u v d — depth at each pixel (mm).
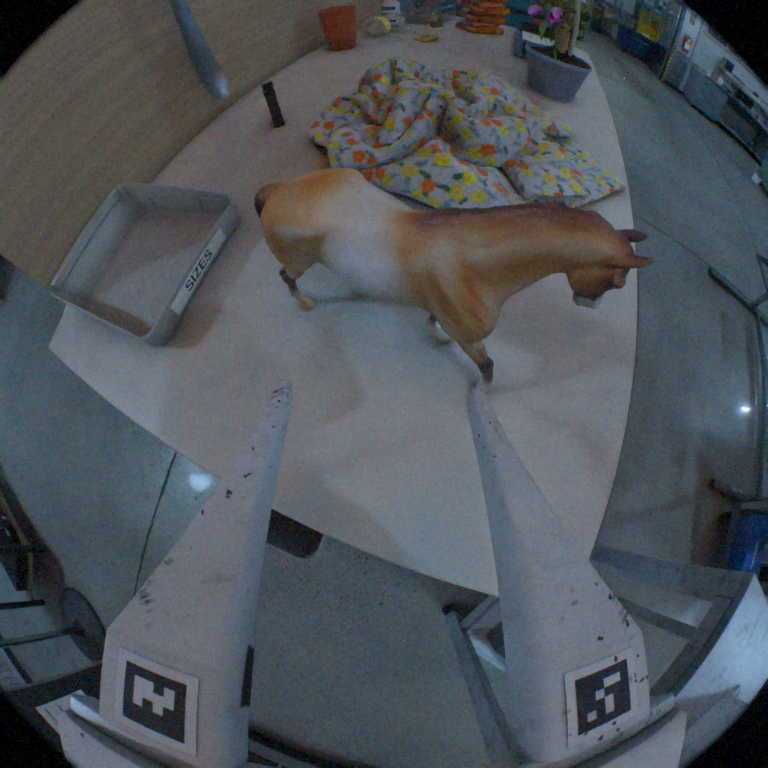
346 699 827
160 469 1107
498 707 357
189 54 232
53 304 1455
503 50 436
